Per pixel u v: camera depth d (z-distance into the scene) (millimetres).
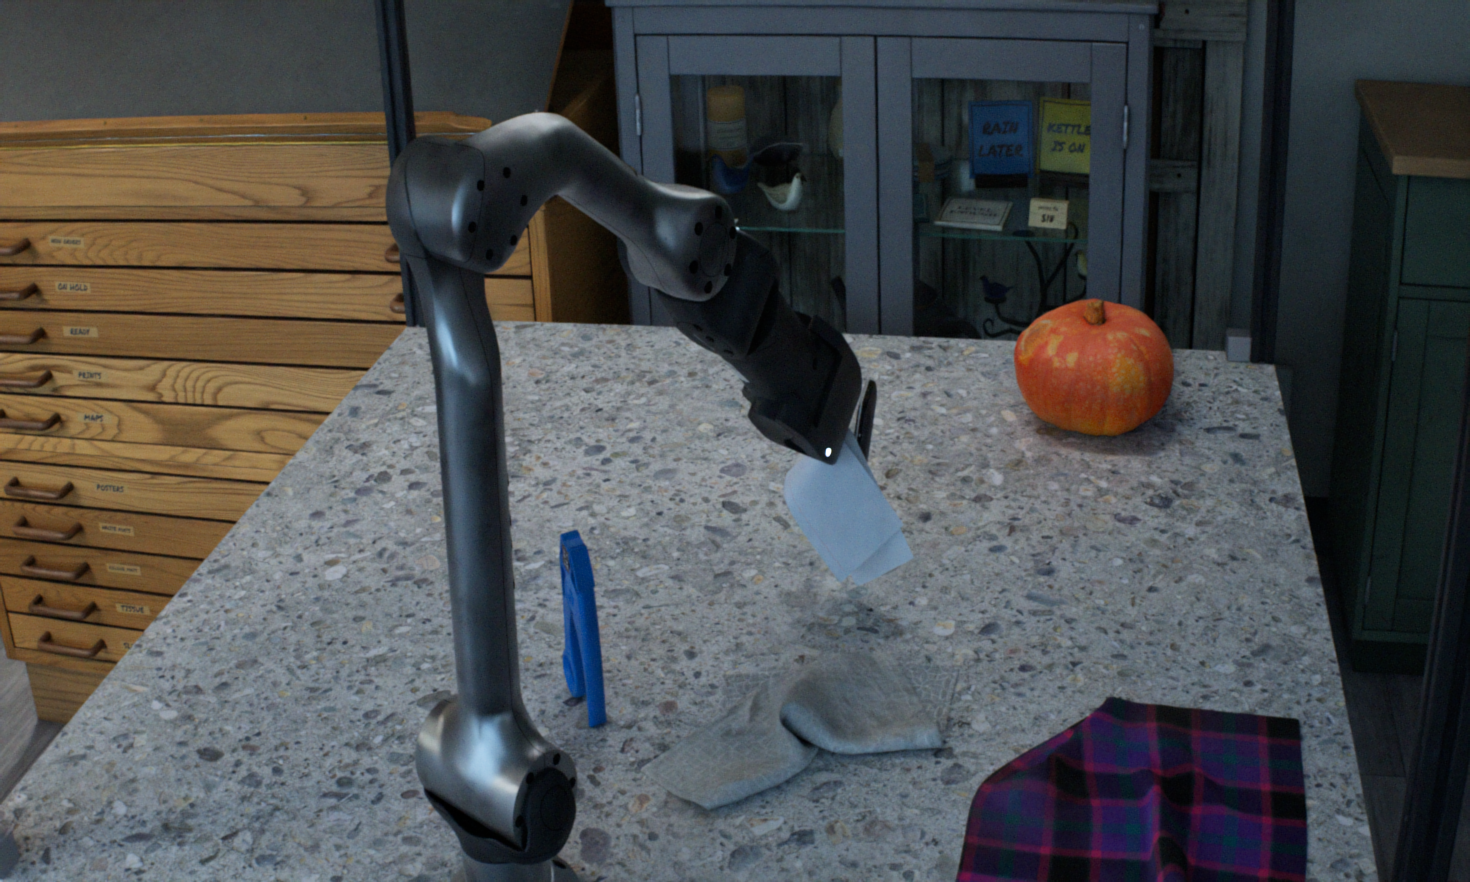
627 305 2742
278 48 2443
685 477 1738
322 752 1348
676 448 1797
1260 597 1468
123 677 1456
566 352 2040
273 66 2426
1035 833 1210
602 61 2986
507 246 994
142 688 1439
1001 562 1553
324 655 1476
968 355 1966
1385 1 2831
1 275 2584
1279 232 1841
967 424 1808
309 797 1296
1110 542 1571
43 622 2834
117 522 2704
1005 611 1479
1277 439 1734
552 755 1098
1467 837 2456
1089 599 1487
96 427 2643
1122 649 1414
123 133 2415
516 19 2370
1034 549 1569
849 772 1292
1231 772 1252
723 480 1728
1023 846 1199
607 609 1522
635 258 1162
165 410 2594
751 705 1375
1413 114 2672
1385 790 2581
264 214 2418
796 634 1468
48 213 2515
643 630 1488
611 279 2645
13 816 1279
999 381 1898
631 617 1508
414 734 1366
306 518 1704
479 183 964
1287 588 1478
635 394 1923
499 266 994
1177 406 1817
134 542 2710
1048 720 1333
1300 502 1613
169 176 2431
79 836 1256
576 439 1830
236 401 2551
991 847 1200
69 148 2459
